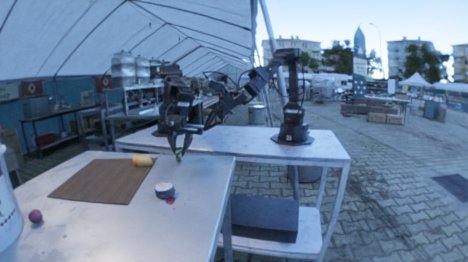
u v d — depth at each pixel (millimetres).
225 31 3707
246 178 2200
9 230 196
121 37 4117
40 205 345
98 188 468
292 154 763
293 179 1349
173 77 795
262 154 780
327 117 5820
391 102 5733
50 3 1712
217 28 3602
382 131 3986
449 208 1080
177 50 7487
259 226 978
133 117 1957
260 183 2075
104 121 2060
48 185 449
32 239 229
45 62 2807
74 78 4183
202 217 386
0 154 214
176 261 265
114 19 3299
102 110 2015
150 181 538
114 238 299
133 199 440
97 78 5061
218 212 404
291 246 921
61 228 289
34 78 2859
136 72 2310
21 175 1885
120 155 744
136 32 4365
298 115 899
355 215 1383
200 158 718
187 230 344
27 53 2134
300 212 1215
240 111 7240
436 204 1208
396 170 2045
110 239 294
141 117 1948
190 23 3851
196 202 442
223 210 434
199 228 352
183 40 6803
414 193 1490
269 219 1032
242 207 1159
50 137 2903
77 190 443
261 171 2372
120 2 2910
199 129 661
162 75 836
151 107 2401
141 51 5587
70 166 608
